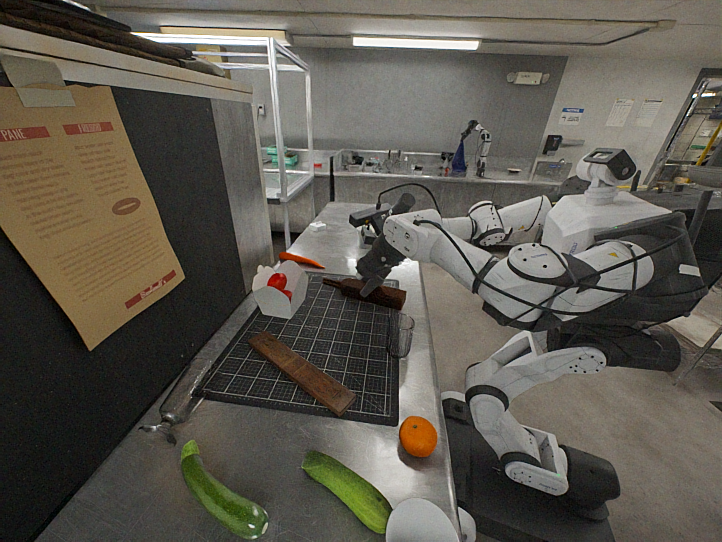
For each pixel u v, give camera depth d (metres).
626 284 0.434
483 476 1.163
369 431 0.554
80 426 0.526
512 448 1.081
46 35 0.421
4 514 0.427
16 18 0.406
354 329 0.816
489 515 1.047
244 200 1.024
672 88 3.239
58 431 0.490
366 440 0.538
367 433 0.550
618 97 3.312
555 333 0.845
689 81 3.199
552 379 0.859
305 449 0.519
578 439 1.495
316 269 1.136
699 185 1.864
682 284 0.473
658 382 1.857
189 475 0.448
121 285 0.565
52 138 0.436
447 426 1.325
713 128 7.022
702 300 2.796
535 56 3.178
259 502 0.445
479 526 1.085
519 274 0.420
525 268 0.409
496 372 0.953
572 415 1.618
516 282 0.424
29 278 0.429
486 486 1.131
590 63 3.177
